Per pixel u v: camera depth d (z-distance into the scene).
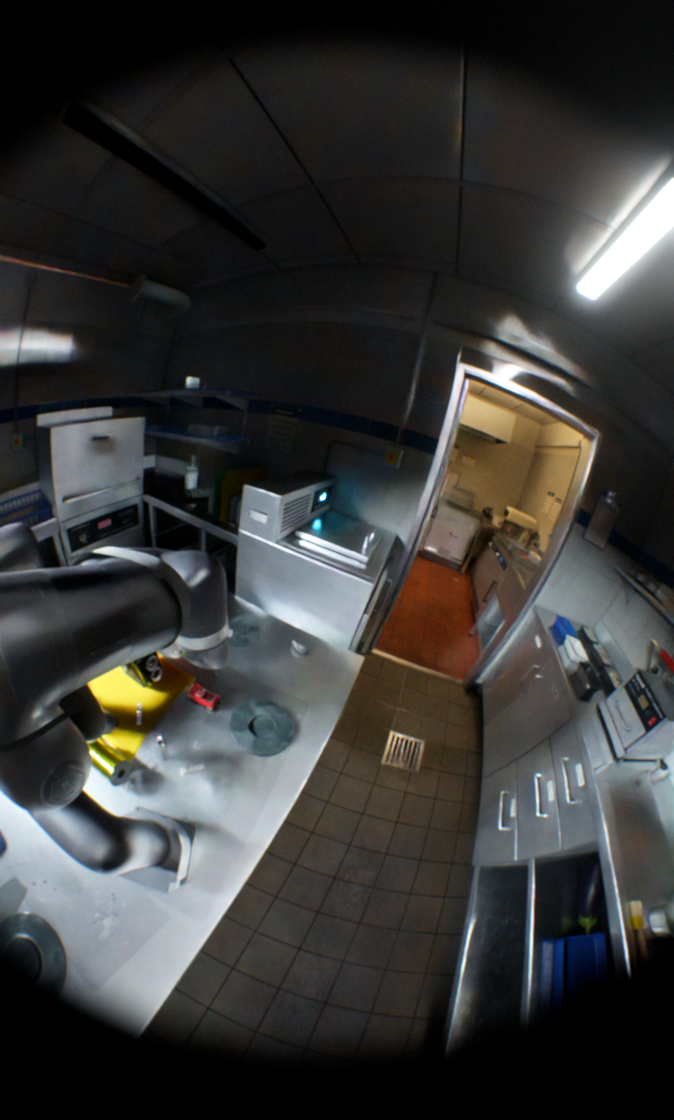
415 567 3.496
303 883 0.458
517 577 1.734
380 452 1.405
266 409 1.574
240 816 0.297
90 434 0.943
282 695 0.604
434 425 1.253
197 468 1.798
